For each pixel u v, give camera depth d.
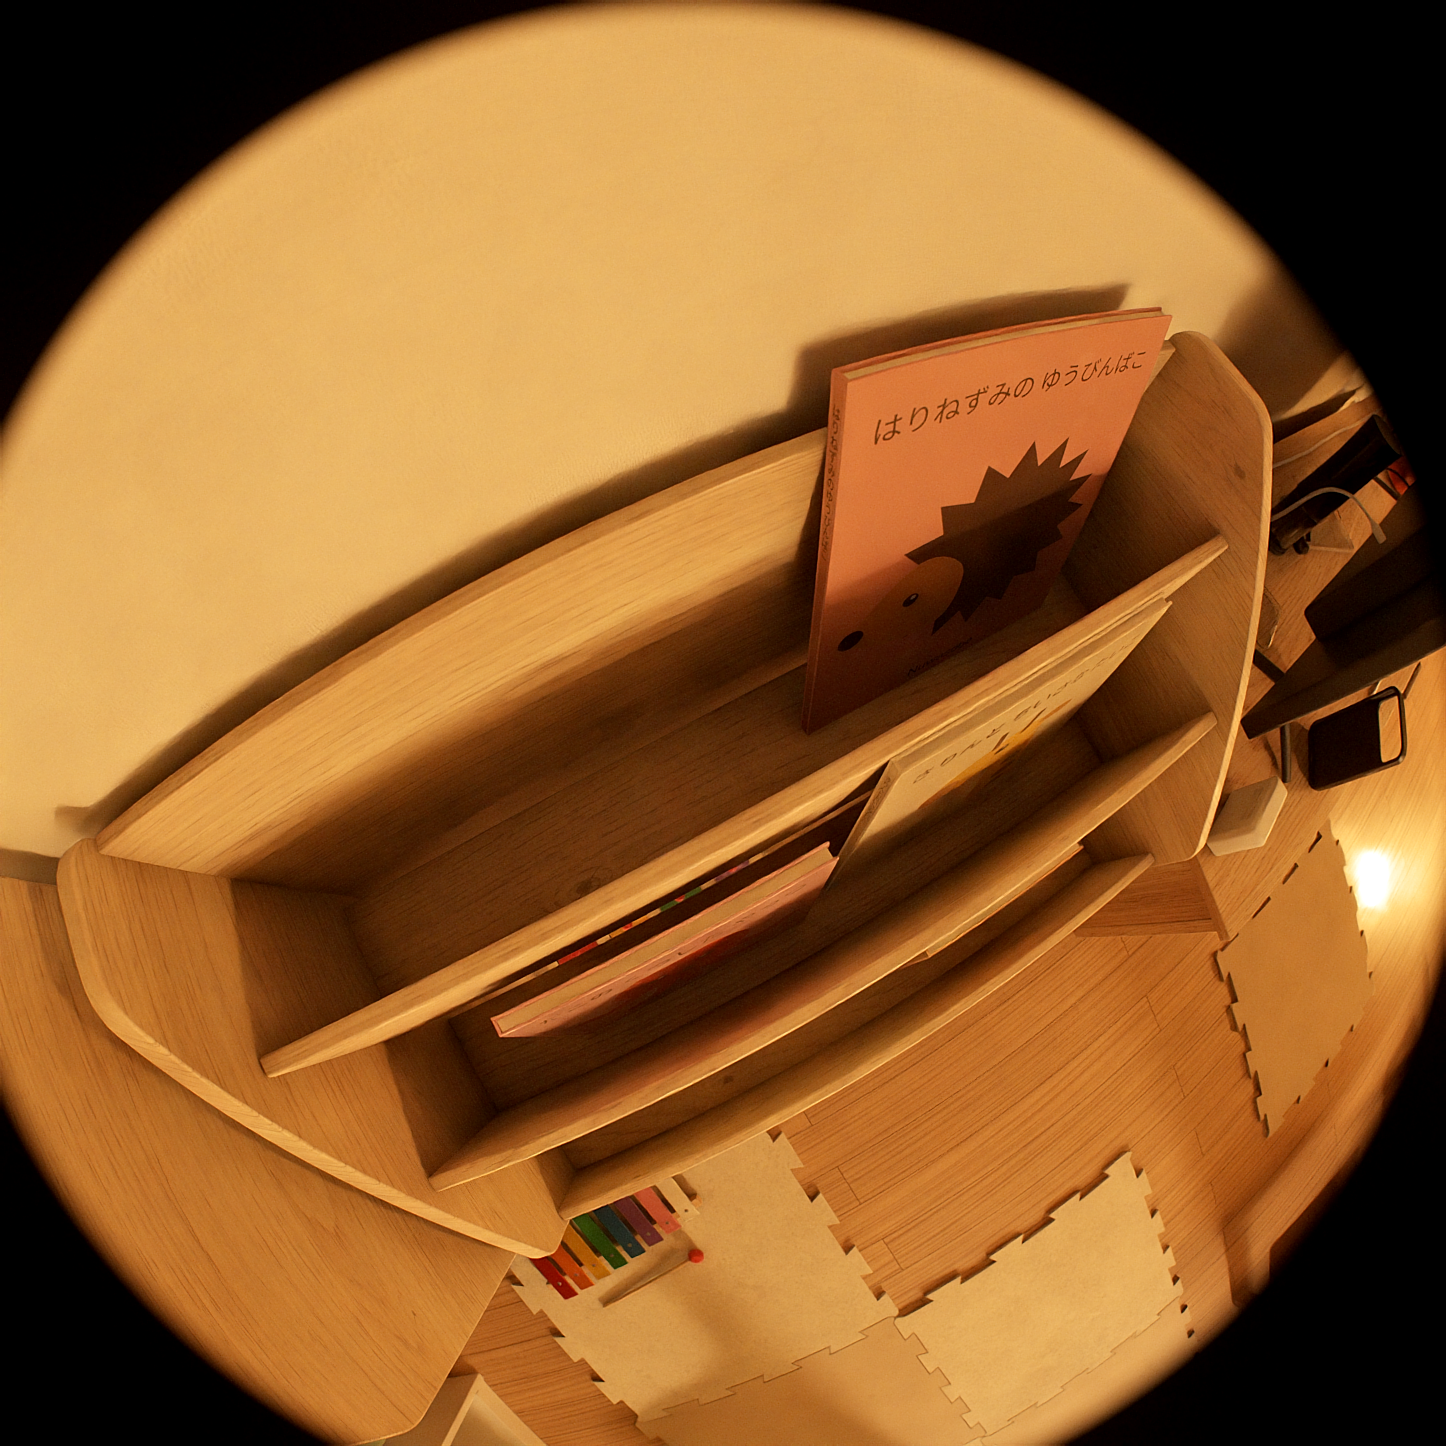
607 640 0.299
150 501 0.121
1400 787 0.960
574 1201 0.462
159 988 0.200
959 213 0.161
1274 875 0.505
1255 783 0.482
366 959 0.411
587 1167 0.549
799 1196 0.815
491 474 0.197
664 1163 0.471
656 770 0.441
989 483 0.288
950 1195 0.818
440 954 0.413
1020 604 0.441
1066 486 0.325
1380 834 0.935
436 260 0.115
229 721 0.225
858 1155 0.836
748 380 0.214
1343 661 0.354
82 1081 0.161
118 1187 0.146
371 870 0.414
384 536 0.194
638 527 0.227
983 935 0.604
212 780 0.212
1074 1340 0.727
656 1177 0.459
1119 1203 0.793
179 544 0.141
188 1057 0.196
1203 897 0.517
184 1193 0.180
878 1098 0.855
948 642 0.432
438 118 0.078
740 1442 0.697
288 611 0.196
